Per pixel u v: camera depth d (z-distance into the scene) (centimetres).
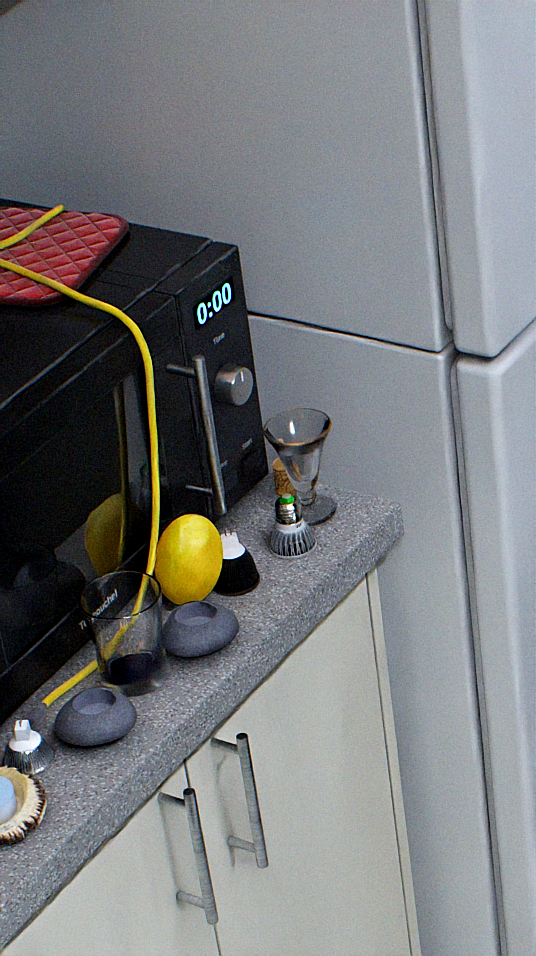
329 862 286.1
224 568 258.0
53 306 249.1
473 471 267.3
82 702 243.1
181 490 259.6
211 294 254.6
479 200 246.3
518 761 289.8
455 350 262.7
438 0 234.4
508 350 261.0
